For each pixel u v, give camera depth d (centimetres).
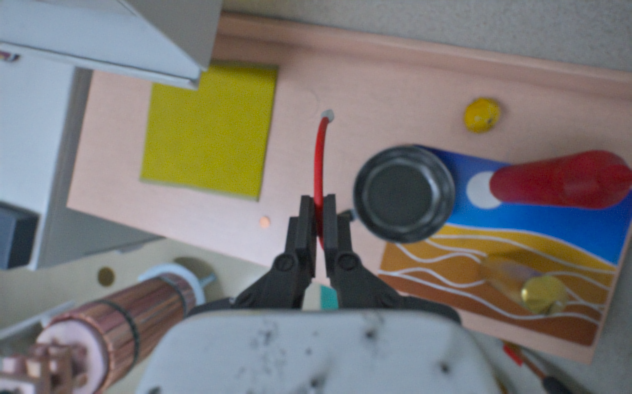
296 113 57.4
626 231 47.7
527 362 67.7
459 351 6.6
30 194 66.5
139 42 37.7
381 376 6.3
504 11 37.3
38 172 66.1
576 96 48.9
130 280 167.5
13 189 67.4
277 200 58.3
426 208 52.6
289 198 57.9
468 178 51.8
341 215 13.6
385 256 54.5
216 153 60.0
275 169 58.3
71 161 69.0
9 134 67.4
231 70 59.1
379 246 54.9
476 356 6.6
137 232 97.5
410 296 10.0
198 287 139.3
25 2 40.8
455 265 52.3
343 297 9.4
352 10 44.6
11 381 74.9
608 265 48.2
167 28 28.5
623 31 35.7
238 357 6.9
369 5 42.5
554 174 34.5
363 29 48.9
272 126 58.3
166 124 61.9
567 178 32.7
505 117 50.9
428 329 7.1
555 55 43.4
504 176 46.3
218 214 60.6
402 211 53.5
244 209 59.6
